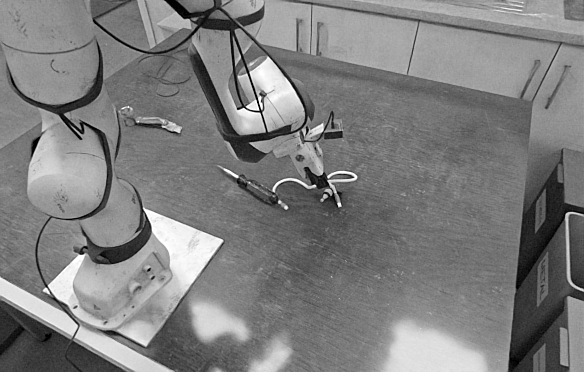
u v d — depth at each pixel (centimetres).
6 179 109.8
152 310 80.7
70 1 46.5
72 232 96.4
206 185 107.0
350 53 166.5
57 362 146.3
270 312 81.2
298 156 88.6
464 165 111.0
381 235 94.4
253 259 90.2
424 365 73.4
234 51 57.9
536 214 154.6
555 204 137.6
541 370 109.0
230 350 75.9
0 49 321.1
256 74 74.7
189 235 93.9
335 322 79.5
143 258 79.3
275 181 107.7
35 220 99.3
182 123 126.6
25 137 122.8
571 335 97.7
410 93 136.7
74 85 52.0
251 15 54.7
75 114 61.1
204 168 111.7
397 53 158.1
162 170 111.4
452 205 100.7
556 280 117.4
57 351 149.1
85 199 56.6
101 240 73.1
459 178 107.4
